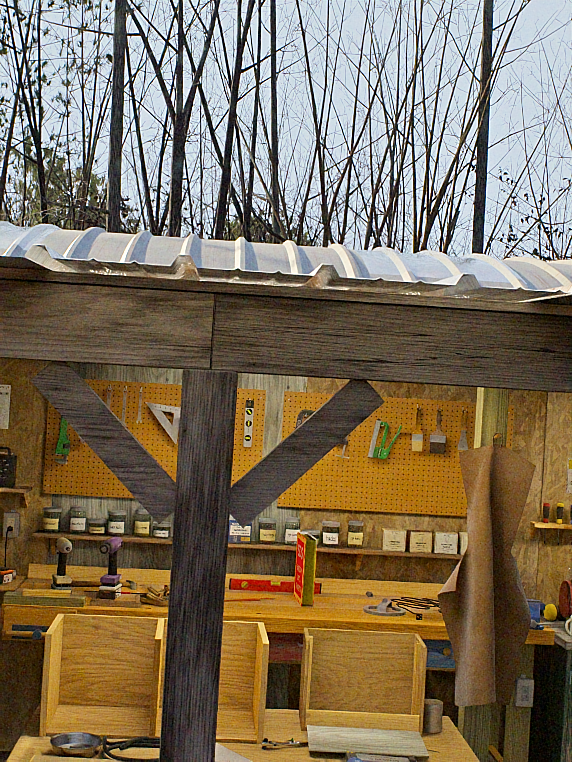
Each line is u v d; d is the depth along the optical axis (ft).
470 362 6.691
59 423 17.771
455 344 6.686
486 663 11.529
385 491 18.100
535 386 6.715
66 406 6.595
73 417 6.597
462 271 21.679
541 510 18.337
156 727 10.992
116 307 6.557
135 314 6.564
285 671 18.043
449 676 18.215
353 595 17.808
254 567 18.024
